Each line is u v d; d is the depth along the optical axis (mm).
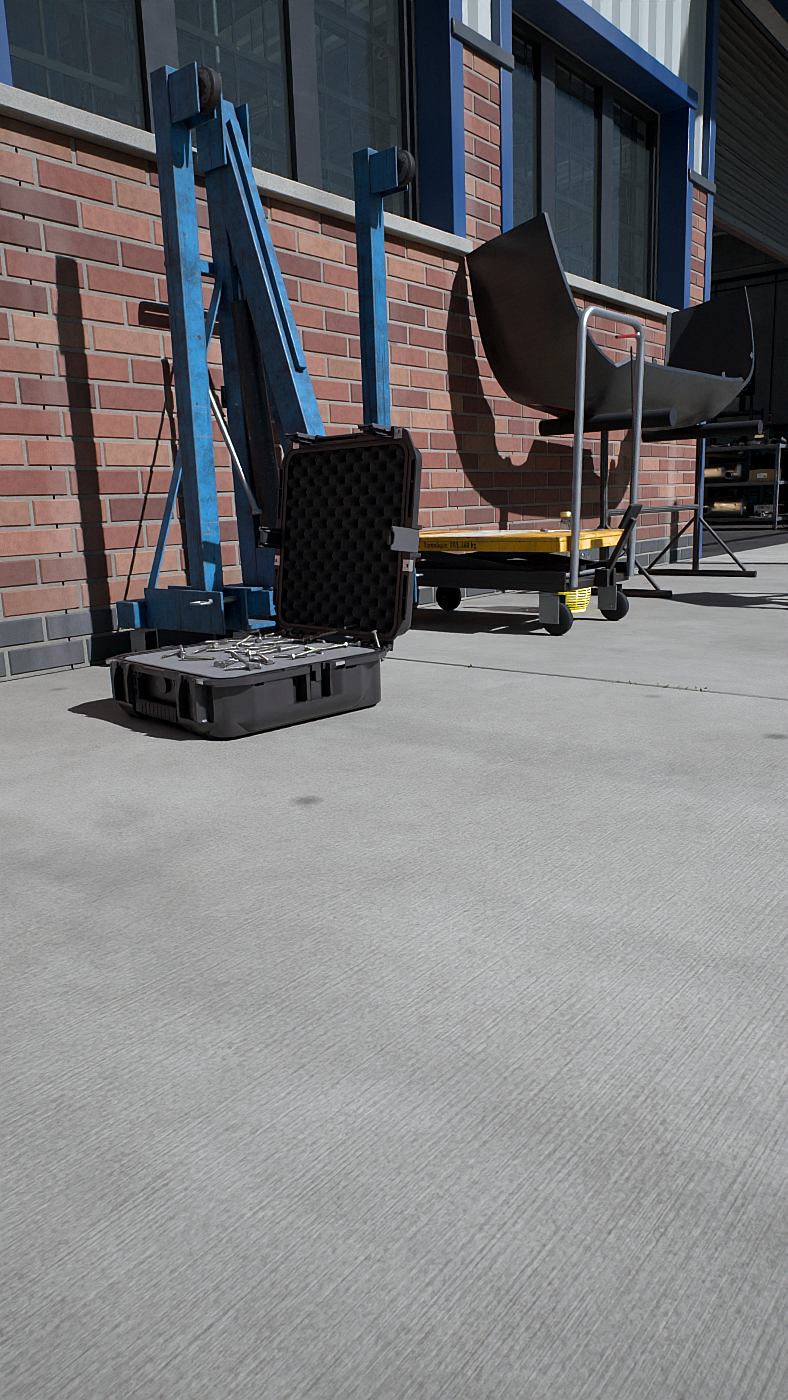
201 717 1668
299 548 2154
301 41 3118
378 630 1974
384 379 2728
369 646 1954
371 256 2634
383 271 2676
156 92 2089
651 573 4783
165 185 2126
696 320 4769
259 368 2558
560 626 2798
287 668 1708
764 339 13969
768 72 6852
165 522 2507
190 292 2170
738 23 6304
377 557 1983
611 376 3593
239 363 2554
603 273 4865
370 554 1979
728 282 14144
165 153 2107
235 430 2612
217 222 2510
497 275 3519
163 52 2718
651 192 5207
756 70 6644
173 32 2737
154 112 2105
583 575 2982
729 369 4649
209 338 2519
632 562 3031
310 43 3150
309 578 2136
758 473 9459
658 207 5250
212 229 2526
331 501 2060
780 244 7375
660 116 5154
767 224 7136
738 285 14062
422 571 3079
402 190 2588
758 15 6356
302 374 2472
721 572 4553
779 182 7279
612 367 3556
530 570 2847
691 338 4786
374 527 1986
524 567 2864
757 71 6661
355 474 2016
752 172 6821
